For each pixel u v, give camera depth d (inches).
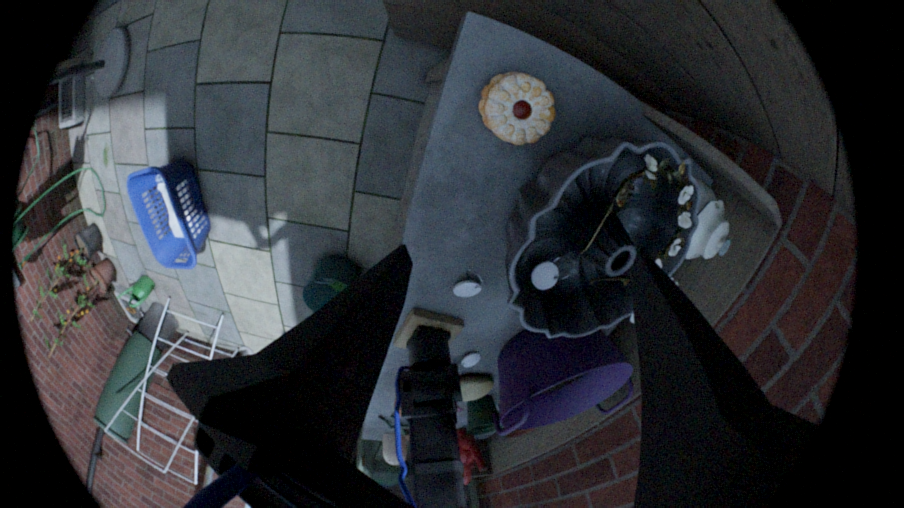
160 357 52.28
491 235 12.72
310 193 45.64
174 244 42.22
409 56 33.85
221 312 62.35
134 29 14.96
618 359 12.91
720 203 8.73
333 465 2.03
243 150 38.70
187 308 60.79
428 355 13.59
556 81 8.59
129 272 49.99
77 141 20.95
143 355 44.46
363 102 37.52
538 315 12.18
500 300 15.50
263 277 56.02
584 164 6.96
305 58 31.68
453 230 12.38
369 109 38.31
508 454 28.69
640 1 5.02
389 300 3.35
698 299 12.13
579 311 13.36
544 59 8.06
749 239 8.58
